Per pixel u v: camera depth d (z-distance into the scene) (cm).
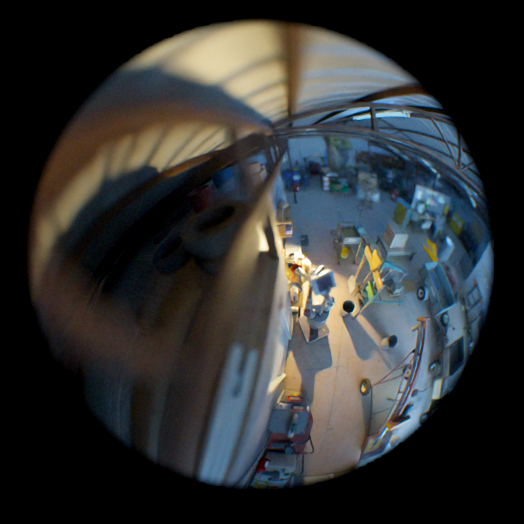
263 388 61.8
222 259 35.7
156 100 6.4
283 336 184.3
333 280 143.8
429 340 101.5
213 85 21.2
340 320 263.4
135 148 27.1
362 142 651.3
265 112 80.4
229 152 134.4
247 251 40.6
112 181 30.2
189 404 11.6
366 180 600.0
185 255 144.7
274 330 91.0
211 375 19.3
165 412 9.0
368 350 188.1
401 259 298.7
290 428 58.9
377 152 651.7
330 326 262.1
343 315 258.7
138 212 124.0
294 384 191.9
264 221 95.3
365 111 131.2
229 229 96.7
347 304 264.8
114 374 41.1
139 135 9.2
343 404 122.0
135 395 33.1
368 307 256.6
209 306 26.3
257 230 50.0
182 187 178.8
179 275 136.9
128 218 102.2
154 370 9.9
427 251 254.8
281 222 294.6
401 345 150.9
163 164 68.3
